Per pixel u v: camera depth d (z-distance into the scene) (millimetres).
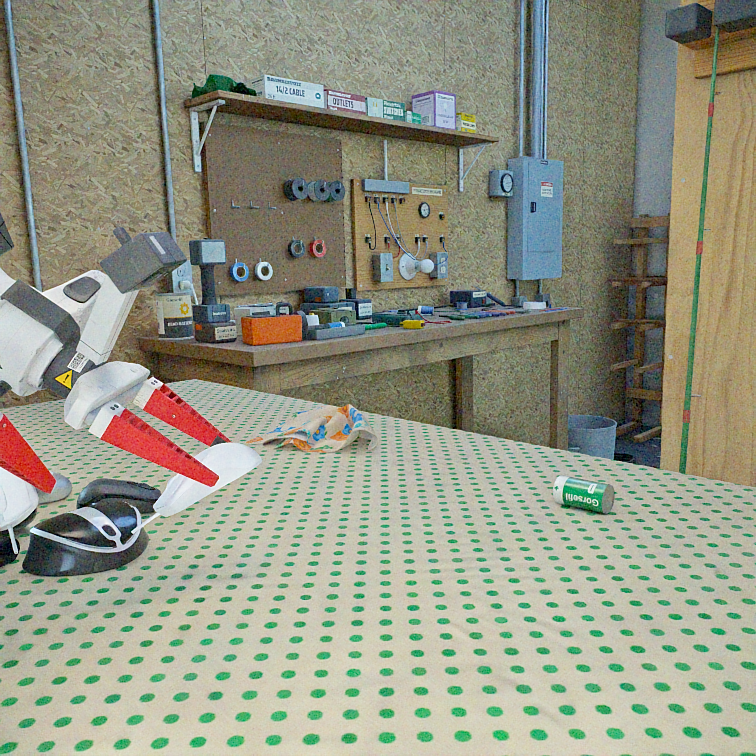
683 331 1238
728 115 1143
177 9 2252
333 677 501
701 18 1044
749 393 1176
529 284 3795
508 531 755
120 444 610
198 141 2331
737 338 1177
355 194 2829
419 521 790
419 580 646
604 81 4133
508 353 3719
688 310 1227
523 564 674
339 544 732
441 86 3154
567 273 4055
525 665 509
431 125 2914
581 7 3885
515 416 3823
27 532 790
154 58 2214
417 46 3023
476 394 3557
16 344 611
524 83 3587
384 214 2954
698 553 689
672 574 646
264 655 531
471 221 3395
